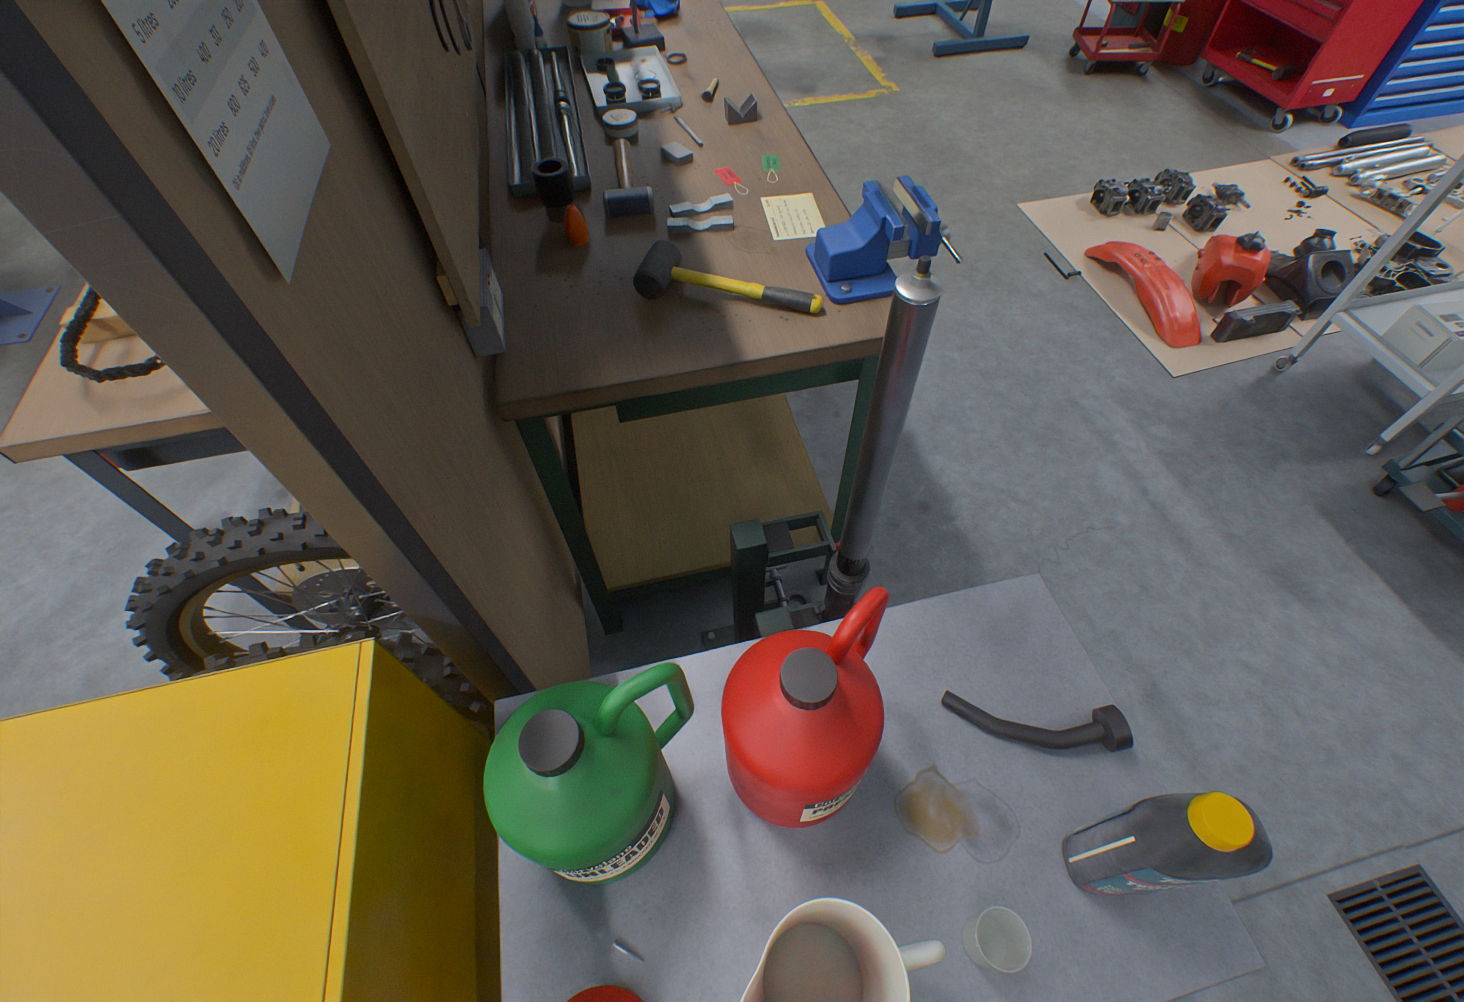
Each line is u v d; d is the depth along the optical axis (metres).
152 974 0.455
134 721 0.557
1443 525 1.925
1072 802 0.703
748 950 0.627
